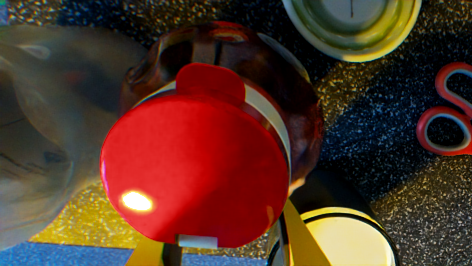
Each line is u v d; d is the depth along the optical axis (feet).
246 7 1.026
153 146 0.365
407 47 1.157
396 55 1.157
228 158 0.384
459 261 1.444
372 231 0.897
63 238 1.097
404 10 1.075
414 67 1.180
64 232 1.093
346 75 1.141
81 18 0.951
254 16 1.037
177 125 0.363
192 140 0.370
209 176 0.386
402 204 1.315
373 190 1.274
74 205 1.077
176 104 0.358
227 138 0.377
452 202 1.359
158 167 0.373
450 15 1.157
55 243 1.097
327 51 1.037
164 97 0.357
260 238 1.234
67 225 1.089
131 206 0.388
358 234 0.891
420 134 1.217
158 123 0.360
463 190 1.354
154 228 0.403
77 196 1.072
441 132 1.267
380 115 1.202
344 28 1.072
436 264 1.424
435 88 1.216
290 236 0.498
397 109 1.209
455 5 1.152
